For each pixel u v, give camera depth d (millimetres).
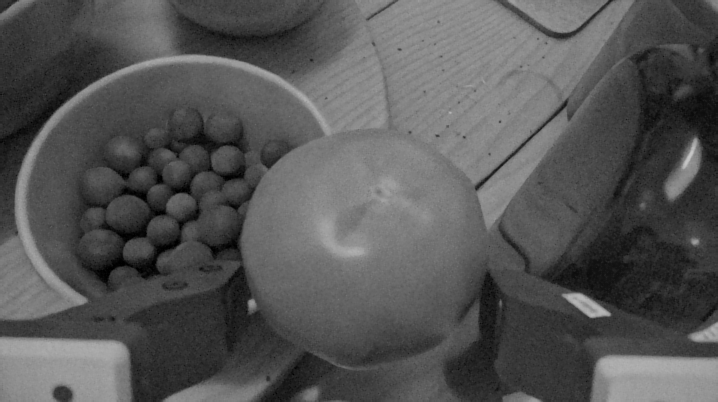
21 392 70
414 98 356
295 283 116
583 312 114
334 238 114
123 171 226
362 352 120
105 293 202
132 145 225
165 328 115
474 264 126
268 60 312
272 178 128
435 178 126
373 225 116
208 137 240
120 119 230
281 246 117
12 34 187
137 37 308
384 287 113
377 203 120
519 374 123
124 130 234
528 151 346
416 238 117
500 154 342
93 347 71
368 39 330
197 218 226
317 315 117
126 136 236
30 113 232
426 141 340
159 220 208
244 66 228
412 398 263
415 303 116
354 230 116
